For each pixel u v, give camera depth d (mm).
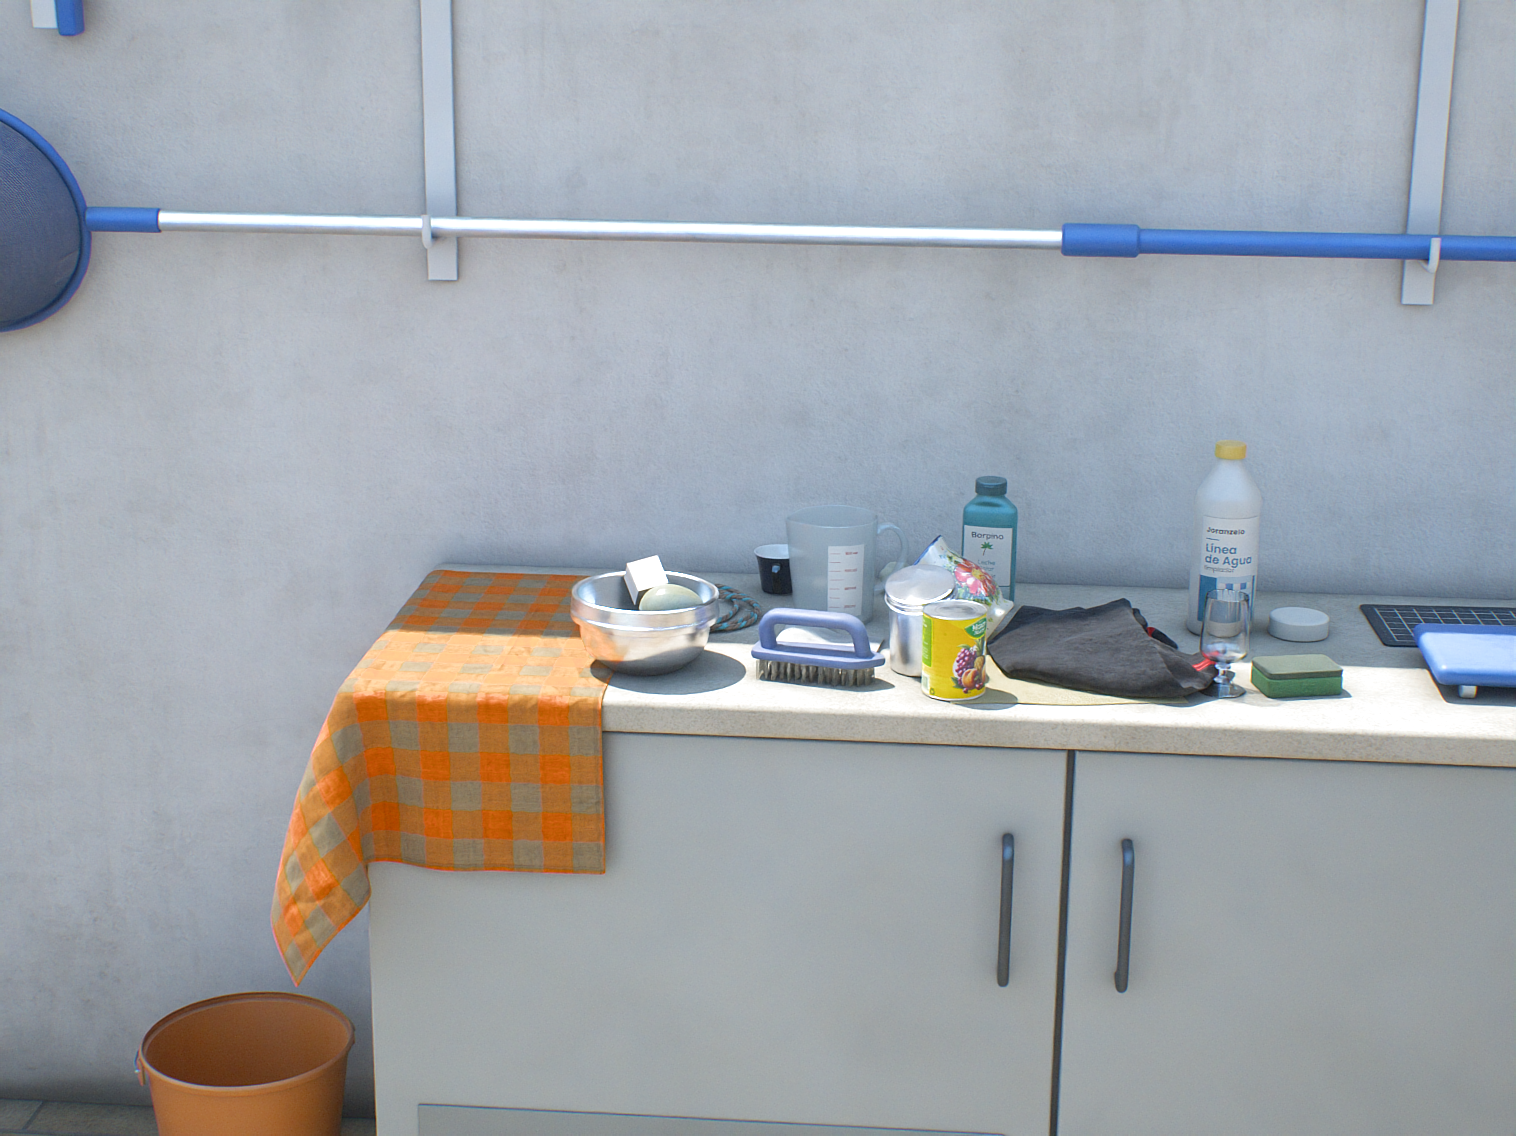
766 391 3304
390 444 3370
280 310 3331
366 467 3382
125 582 3460
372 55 3226
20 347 3378
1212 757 2822
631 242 3264
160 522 3430
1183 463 3281
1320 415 3248
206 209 3302
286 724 3498
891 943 2920
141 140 3284
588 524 3377
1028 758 2841
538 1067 3006
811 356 3285
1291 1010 2899
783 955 2936
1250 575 3080
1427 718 2818
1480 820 2814
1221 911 2872
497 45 3208
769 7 3164
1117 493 3300
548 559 3396
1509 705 2865
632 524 3371
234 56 3242
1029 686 2911
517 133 3237
